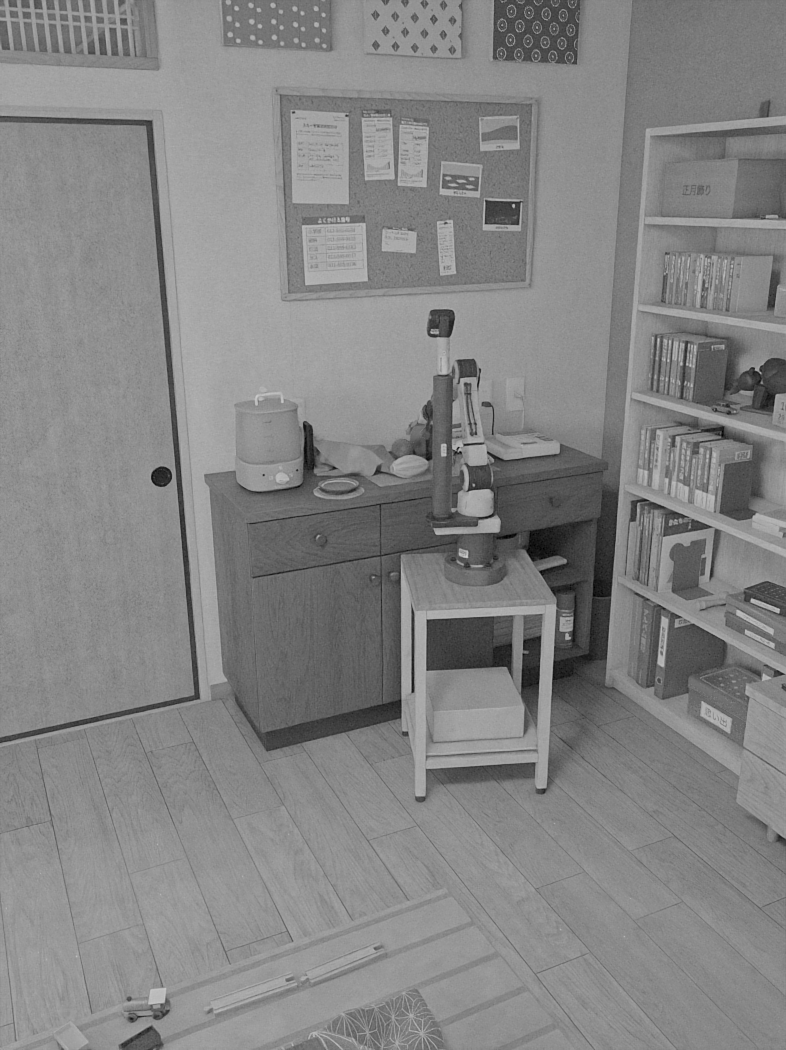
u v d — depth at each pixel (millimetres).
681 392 2876
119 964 2155
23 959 2172
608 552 3733
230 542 2879
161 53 2625
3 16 4414
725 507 2806
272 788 2786
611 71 3221
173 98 2671
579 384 3542
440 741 2733
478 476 2574
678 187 2734
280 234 2890
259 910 2313
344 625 2888
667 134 2692
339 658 2915
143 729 3098
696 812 2668
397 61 2905
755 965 2142
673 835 2574
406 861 2479
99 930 2255
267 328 2977
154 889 2386
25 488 2826
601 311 3488
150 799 2740
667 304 2880
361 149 2925
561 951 2184
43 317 2710
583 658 3542
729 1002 2045
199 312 2874
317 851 2519
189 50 2652
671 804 2703
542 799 2728
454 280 3187
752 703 2444
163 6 2594
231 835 2584
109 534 2974
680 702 3102
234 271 2882
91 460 2884
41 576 2923
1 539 2840
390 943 2205
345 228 2975
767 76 2724
